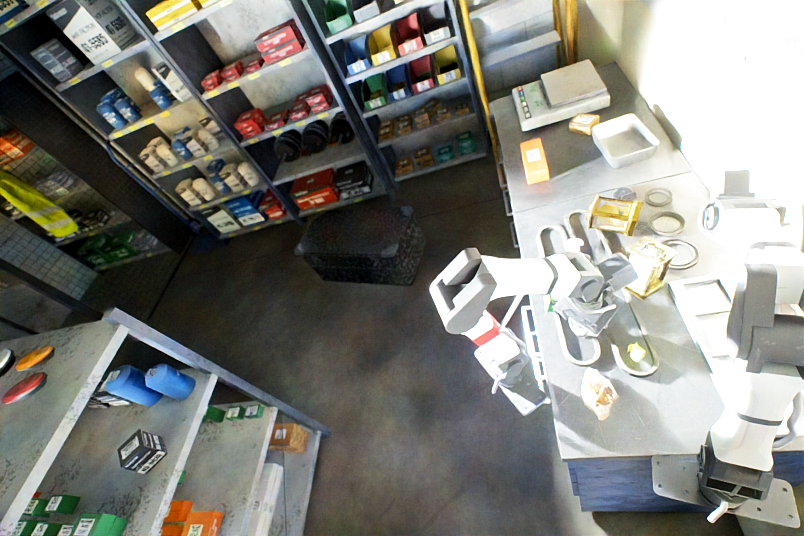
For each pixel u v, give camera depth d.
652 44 1.209
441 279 0.663
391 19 2.481
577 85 1.428
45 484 1.370
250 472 1.525
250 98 2.947
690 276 0.913
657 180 1.121
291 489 1.815
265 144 3.048
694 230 0.982
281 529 1.717
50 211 2.711
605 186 1.179
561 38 2.268
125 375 1.322
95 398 1.426
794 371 0.462
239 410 1.694
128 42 2.379
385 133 2.822
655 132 1.242
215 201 3.221
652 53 1.222
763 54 0.728
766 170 0.796
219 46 2.657
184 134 2.835
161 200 3.579
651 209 1.068
